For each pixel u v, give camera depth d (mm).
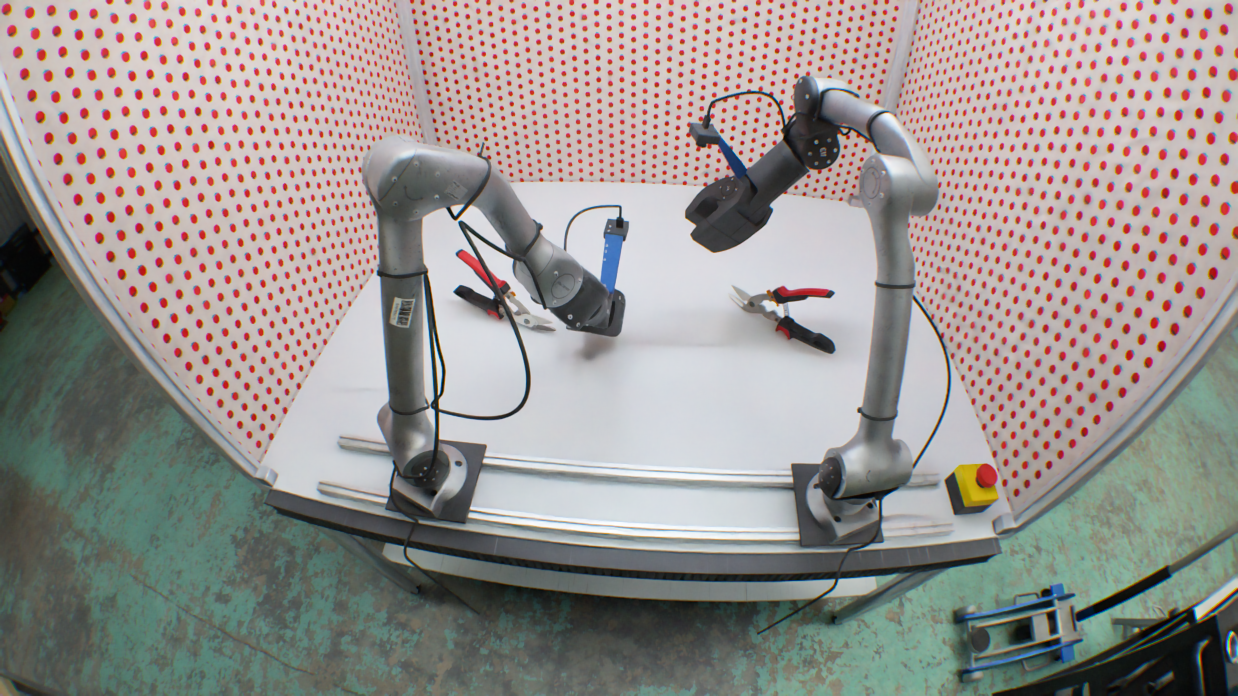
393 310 426
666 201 1229
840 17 857
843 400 758
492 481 673
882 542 555
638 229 1130
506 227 457
